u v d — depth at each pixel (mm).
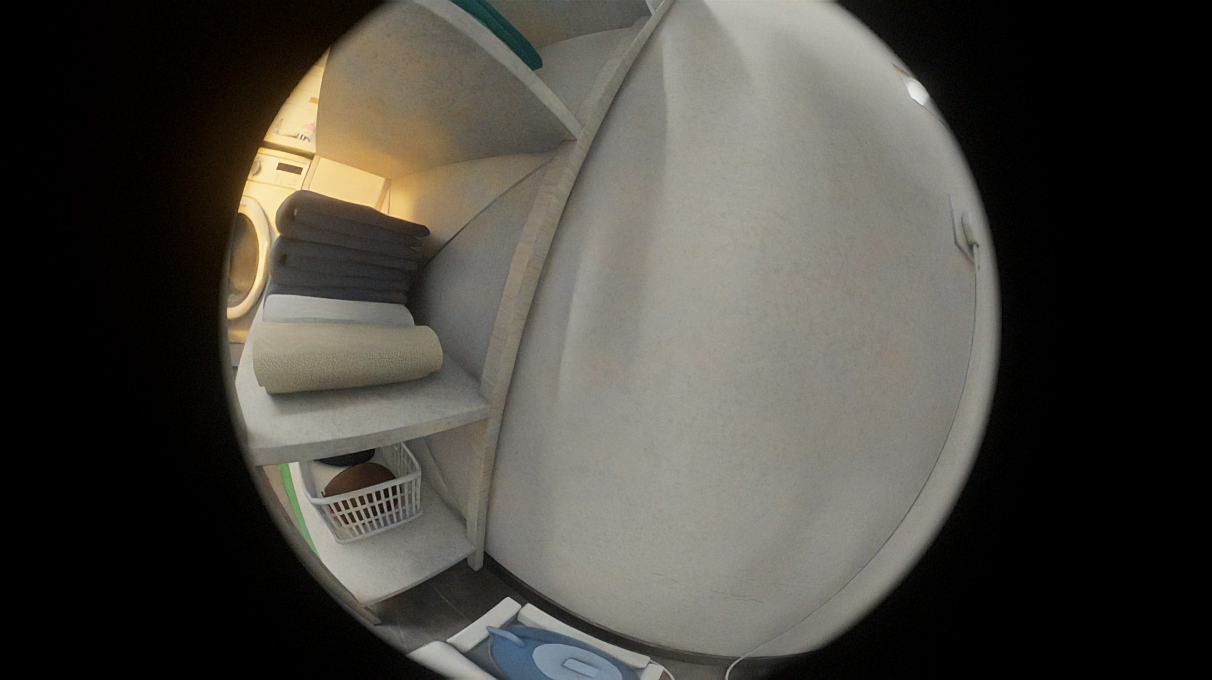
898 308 155
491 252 360
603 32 313
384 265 320
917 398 132
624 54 246
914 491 103
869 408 166
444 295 407
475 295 370
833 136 177
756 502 208
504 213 355
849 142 167
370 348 186
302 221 148
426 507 364
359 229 247
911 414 134
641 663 133
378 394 200
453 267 400
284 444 60
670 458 249
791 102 195
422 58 104
